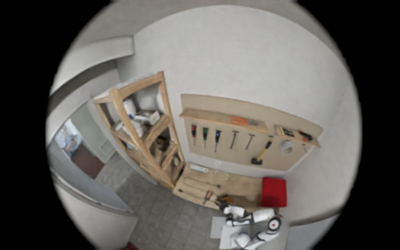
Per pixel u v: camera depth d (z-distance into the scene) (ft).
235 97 1.687
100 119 1.818
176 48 1.311
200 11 0.686
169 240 2.715
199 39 1.119
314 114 1.081
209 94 1.822
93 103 1.414
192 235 3.175
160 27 0.976
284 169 2.421
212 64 1.399
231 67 1.337
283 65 0.934
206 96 1.805
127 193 4.629
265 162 2.489
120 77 2.102
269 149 2.111
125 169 6.202
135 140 1.443
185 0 0.385
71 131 5.056
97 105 1.479
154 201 4.674
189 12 0.716
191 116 1.835
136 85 1.191
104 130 2.040
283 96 1.280
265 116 1.619
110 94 0.826
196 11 0.692
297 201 1.420
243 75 1.360
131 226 2.595
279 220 0.924
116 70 1.872
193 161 3.977
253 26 0.690
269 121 1.649
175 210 4.404
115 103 0.915
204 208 4.605
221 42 1.077
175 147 3.125
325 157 0.938
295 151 1.806
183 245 2.564
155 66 1.665
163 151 2.979
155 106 2.519
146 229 2.962
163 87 1.882
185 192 3.053
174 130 2.819
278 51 0.816
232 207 2.077
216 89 1.706
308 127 1.266
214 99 1.791
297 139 1.275
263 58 1.025
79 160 4.953
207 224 3.774
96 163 5.787
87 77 0.887
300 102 1.154
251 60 1.133
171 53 1.400
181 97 1.973
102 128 1.947
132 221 2.840
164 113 2.592
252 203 2.554
